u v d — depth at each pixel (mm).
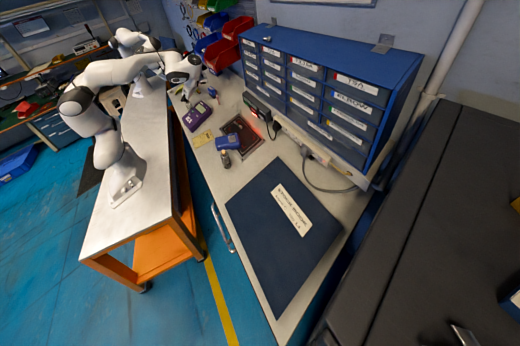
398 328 141
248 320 748
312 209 469
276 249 422
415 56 340
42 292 981
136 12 2594
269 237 443
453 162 223
